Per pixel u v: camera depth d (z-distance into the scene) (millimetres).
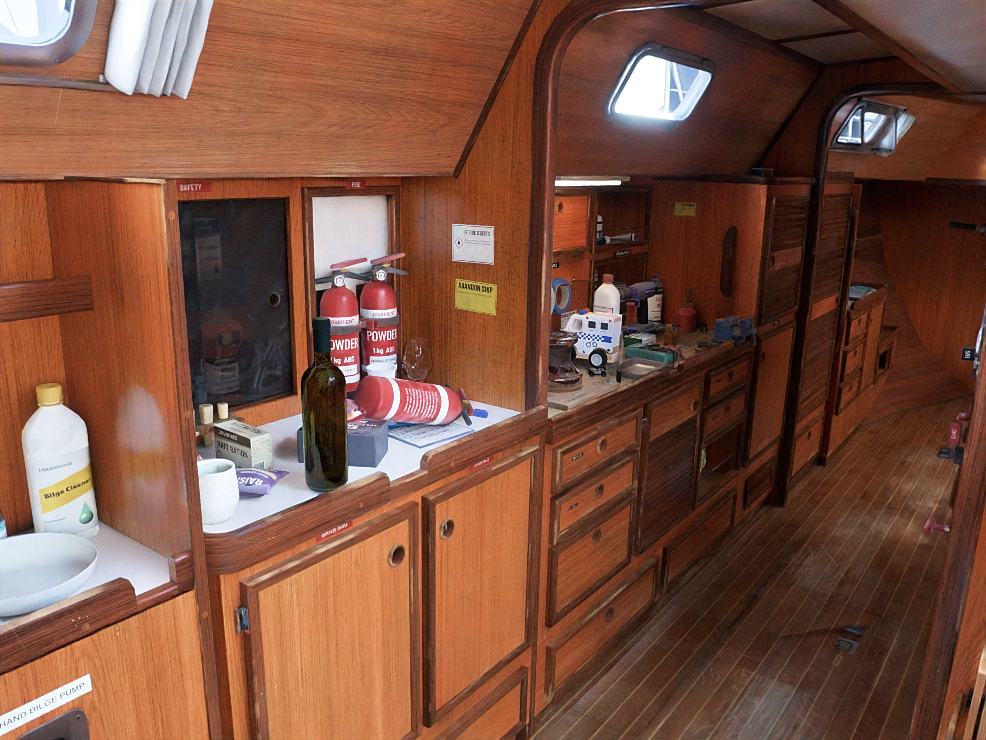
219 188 1507
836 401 3954
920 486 3773
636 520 2305
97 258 1109
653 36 2015
